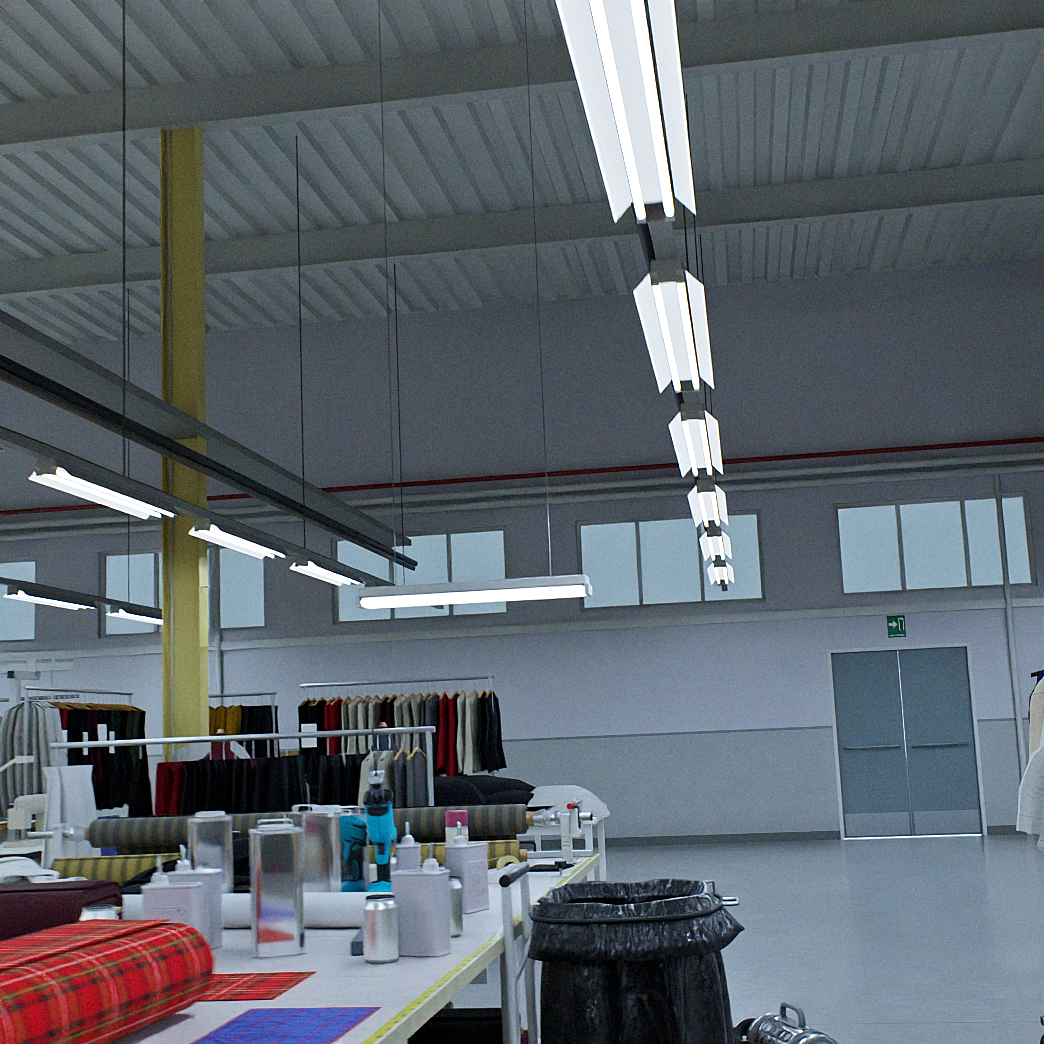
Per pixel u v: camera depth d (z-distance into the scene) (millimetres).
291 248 14675
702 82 11691
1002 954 7828
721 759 16314
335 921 3155
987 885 11049
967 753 15945
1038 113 12731
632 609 16720
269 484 12873
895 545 16451
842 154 13291
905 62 11637
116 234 14726
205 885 2935
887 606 16203
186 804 6630
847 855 14035
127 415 10034
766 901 10639
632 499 16904
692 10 10647
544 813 4555
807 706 16245
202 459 10419
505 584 7575
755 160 13496
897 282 16768
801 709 16251
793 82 11912
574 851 4746
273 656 17333
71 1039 1829
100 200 13727
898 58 11410
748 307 17010
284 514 17568
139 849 4839
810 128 12680
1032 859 12881
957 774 15930
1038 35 10283
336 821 3361
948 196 13668
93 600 14803
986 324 16534
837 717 16224
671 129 3638
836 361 16751
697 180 13953
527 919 3166
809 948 8326
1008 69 11688
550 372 17285
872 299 16787
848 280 16864
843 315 16815
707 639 16532
